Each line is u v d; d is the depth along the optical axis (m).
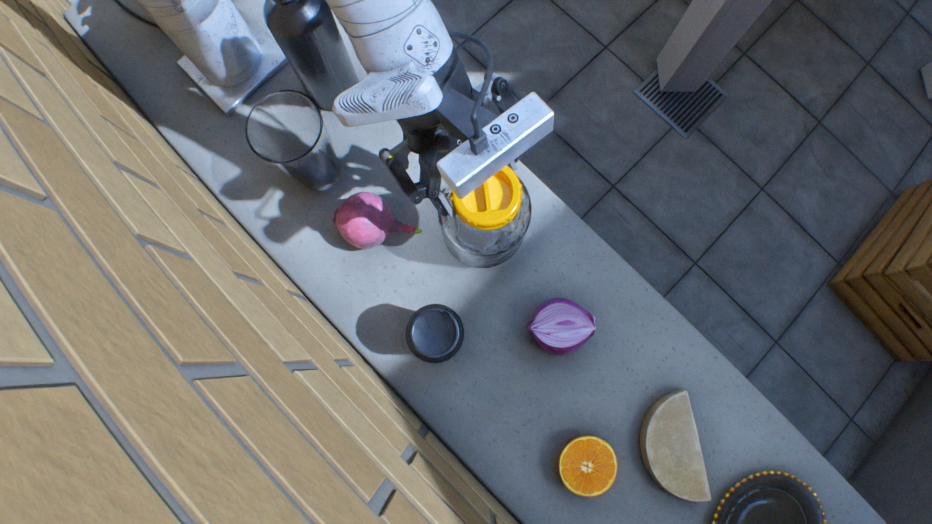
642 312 0.695
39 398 0.144
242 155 0.732
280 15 0.551
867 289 1.259
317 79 0.656
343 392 0.467
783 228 1.419
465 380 0.678
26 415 0.134
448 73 0.426
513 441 0.665
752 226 1.419
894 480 1.154
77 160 0.348
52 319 0.181
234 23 0.654
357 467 0.337
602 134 1.465
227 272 0.458
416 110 0.387
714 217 1.423
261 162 0.731
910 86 1.507
